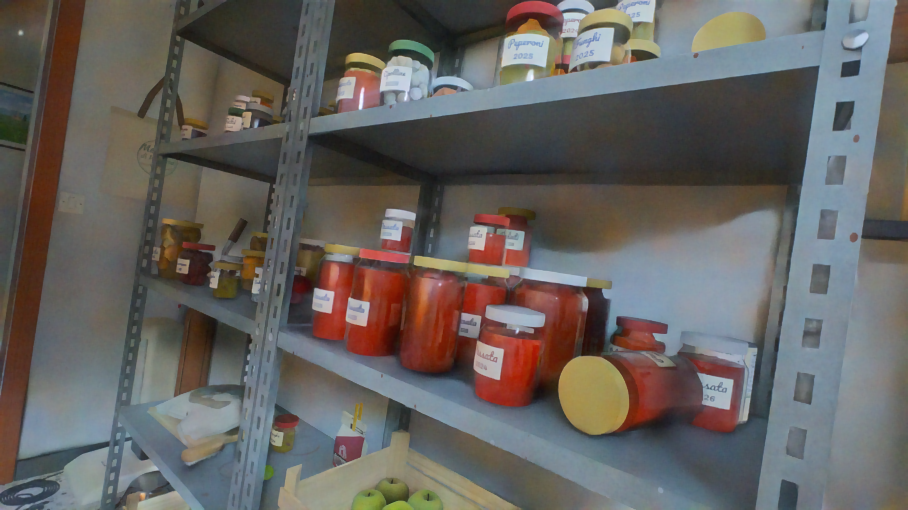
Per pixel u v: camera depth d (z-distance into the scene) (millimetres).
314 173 1251
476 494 821
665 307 705
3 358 1499
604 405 401
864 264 563
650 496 343
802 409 289
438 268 561
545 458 400
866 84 285
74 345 1641
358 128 631
